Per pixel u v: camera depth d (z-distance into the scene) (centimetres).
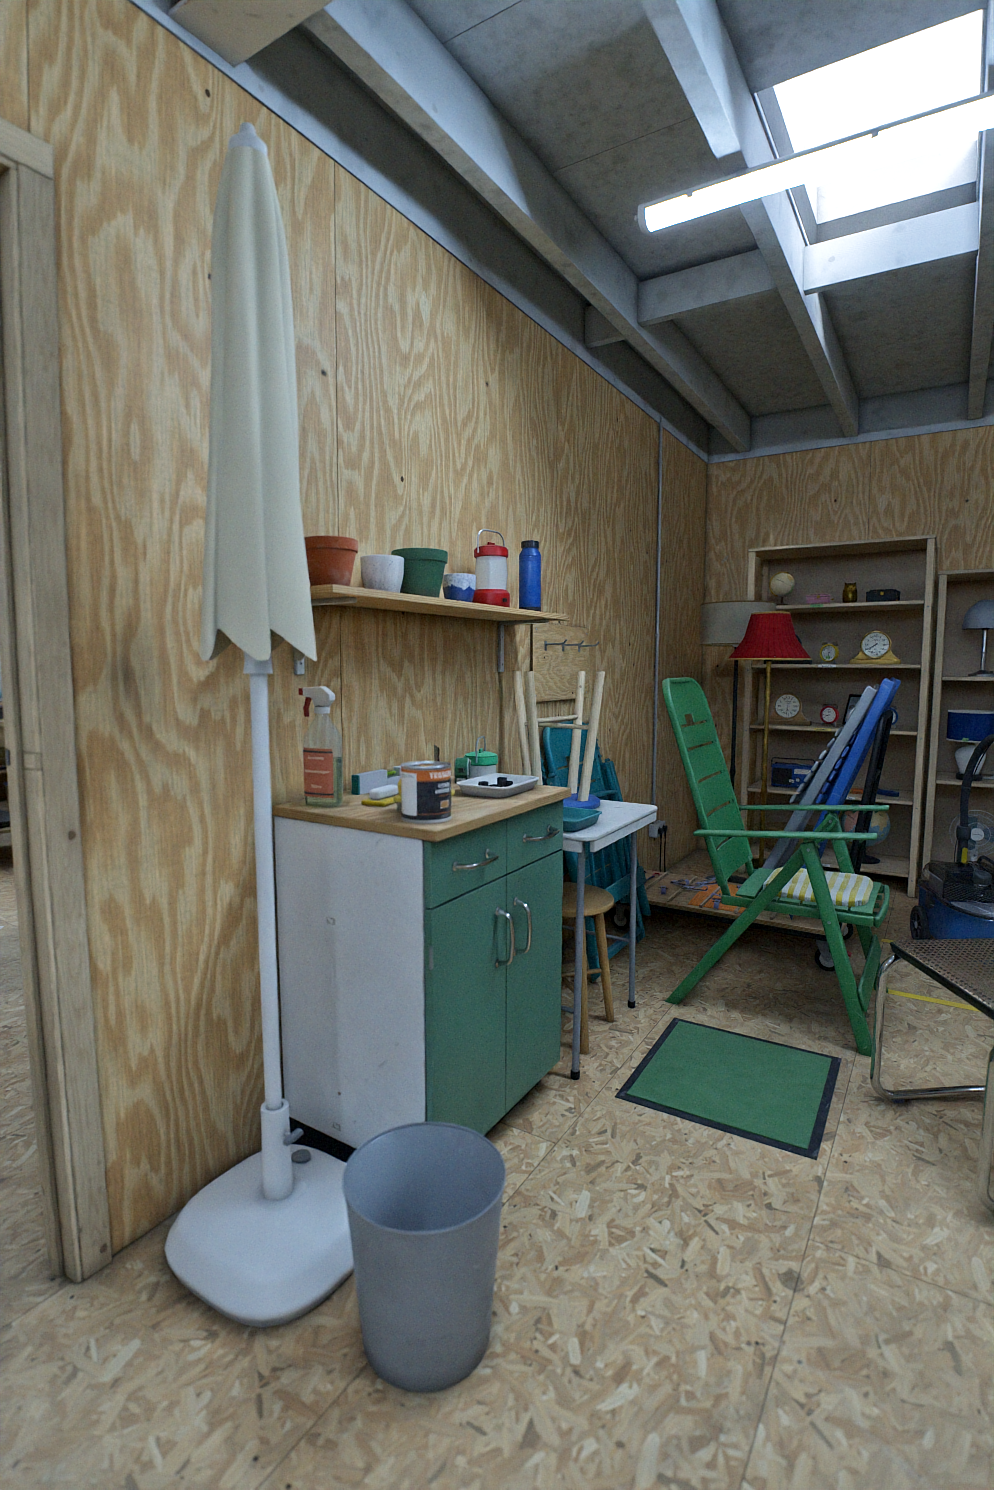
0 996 258.6
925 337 322.6
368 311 190.5
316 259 174.2
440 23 163.2
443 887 151.1
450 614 221.1
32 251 119.7
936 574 388.8
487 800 177.3
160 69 137.3
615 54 171.8
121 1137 143.5
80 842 133.1
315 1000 168.8
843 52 169.6
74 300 127.2
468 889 159.2
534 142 202.8
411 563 189.9
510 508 256.1
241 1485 101.5
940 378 368.6
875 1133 182.1
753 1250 145.3
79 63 124.5
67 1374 117.8
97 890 137.3
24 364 120.2
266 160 127.1
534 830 183.4
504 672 258.5
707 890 329.3
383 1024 157.6
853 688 413.8
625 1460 105.2
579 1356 122.5
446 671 229.0
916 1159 171.9
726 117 166.6
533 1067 190.1
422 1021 151.5
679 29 142.5
